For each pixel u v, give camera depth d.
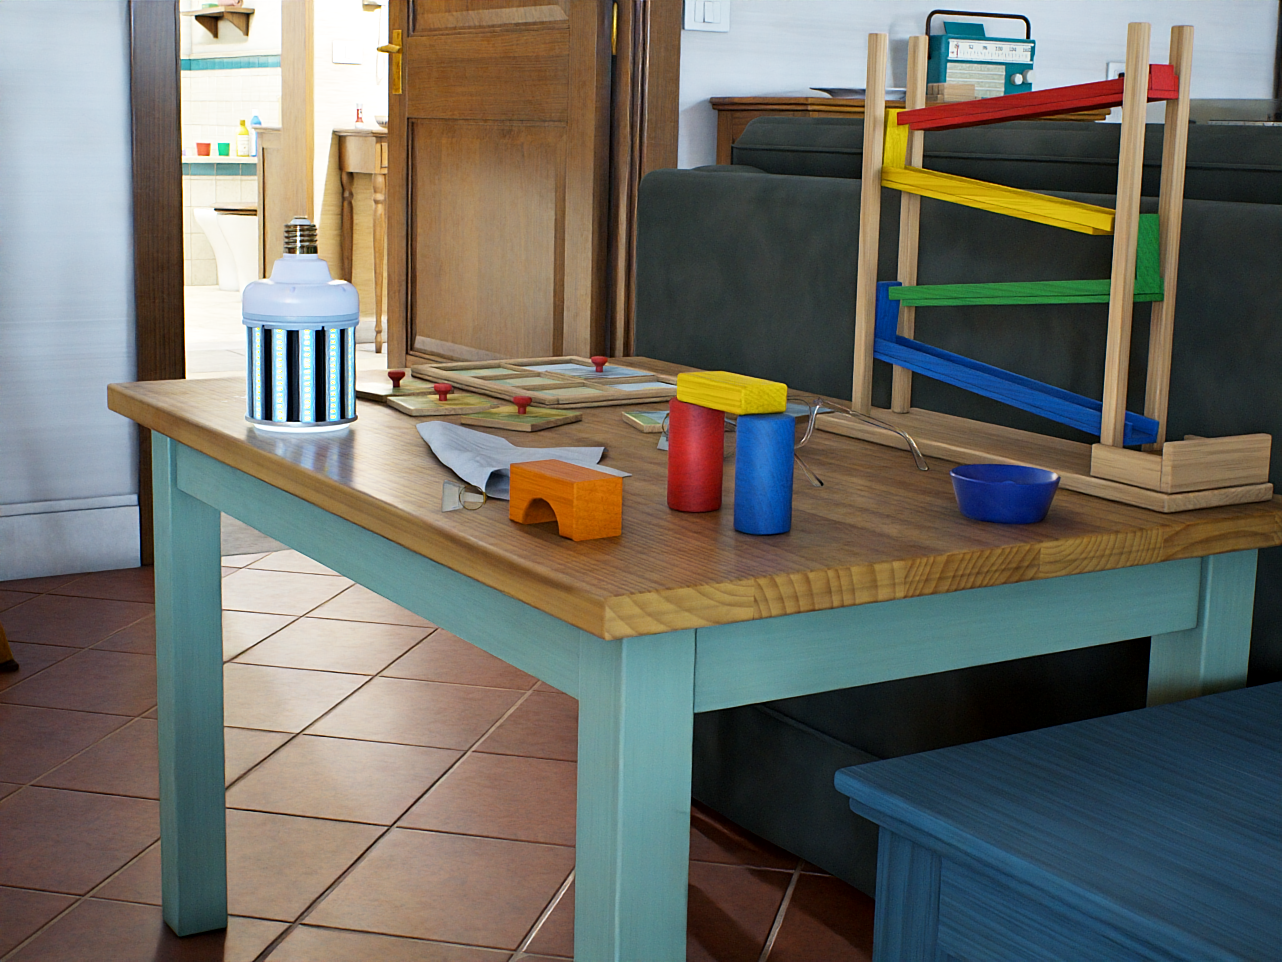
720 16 4.129
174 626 1.935
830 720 2.155
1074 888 1.014
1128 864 1.042
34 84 3.396
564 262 4.308
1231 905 0.989
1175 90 1.458
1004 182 1.972
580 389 1.946
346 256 7.204
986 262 1.880
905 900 1.172
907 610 1.300
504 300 4.529
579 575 1.166
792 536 1.294
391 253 4.994
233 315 8.261
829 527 1.326
